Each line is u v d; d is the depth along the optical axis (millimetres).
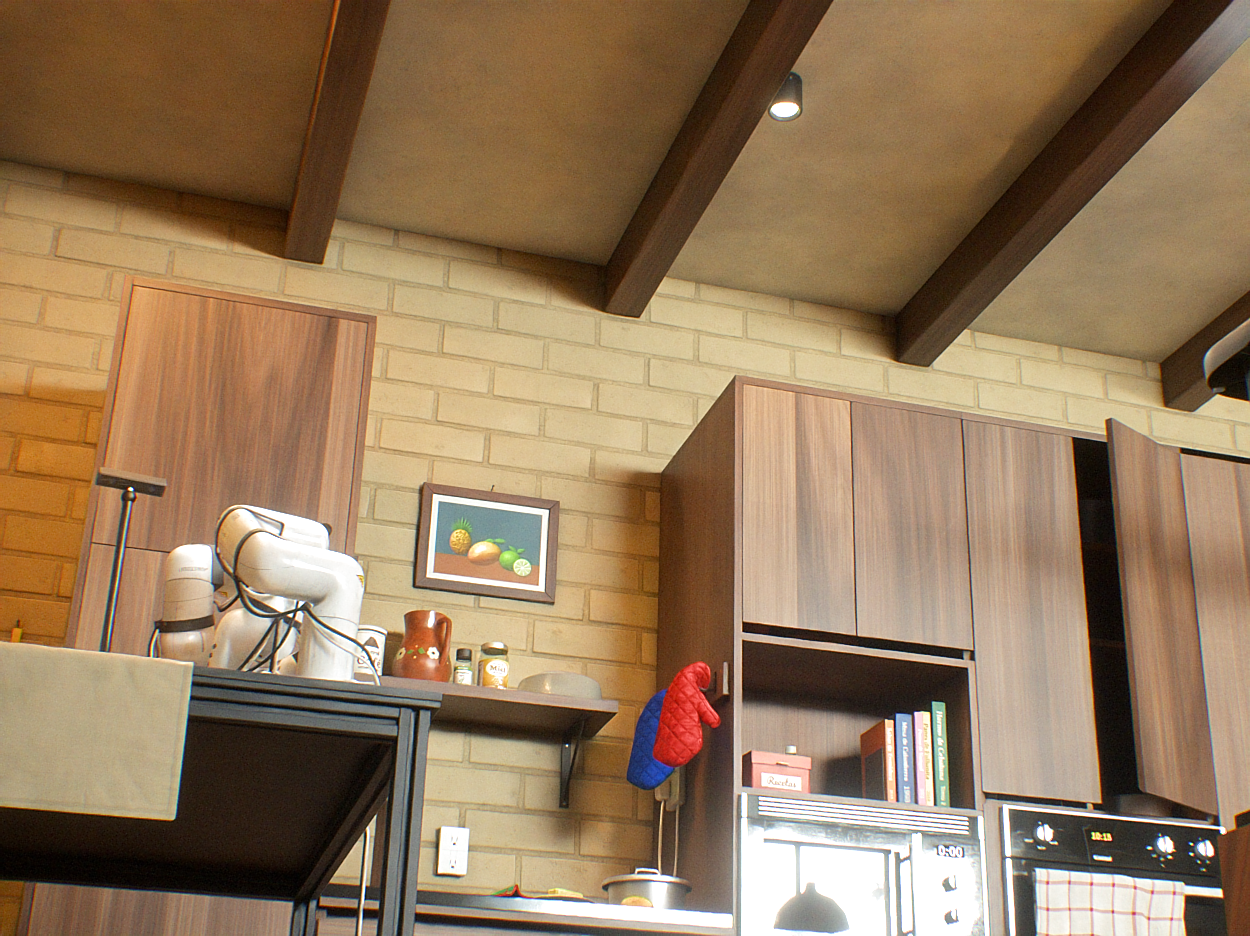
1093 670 4468
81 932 3481
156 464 3896
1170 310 5355
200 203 4886
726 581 4258
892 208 4879
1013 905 4064
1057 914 4019
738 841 3954
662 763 4061
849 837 4011
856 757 4515
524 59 4316
